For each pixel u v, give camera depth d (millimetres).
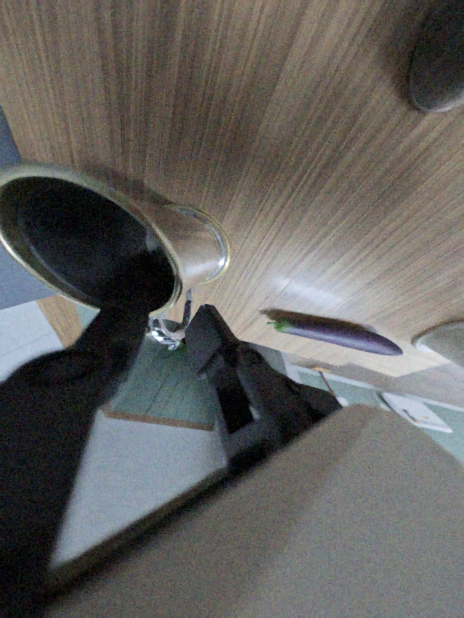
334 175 120
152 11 80
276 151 113
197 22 82
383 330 244
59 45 89
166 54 89
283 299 212
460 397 2387
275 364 847
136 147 116
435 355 362
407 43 82
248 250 166
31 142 117
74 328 298
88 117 107
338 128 104
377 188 124
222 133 108
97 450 754
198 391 1201
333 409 53
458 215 134
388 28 80
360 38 82
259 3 77
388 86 91
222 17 80
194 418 1028
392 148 109
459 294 189
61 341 289
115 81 96
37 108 105
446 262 163
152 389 1089
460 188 121
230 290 206
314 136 107
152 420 934
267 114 101
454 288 184
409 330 240
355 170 118
